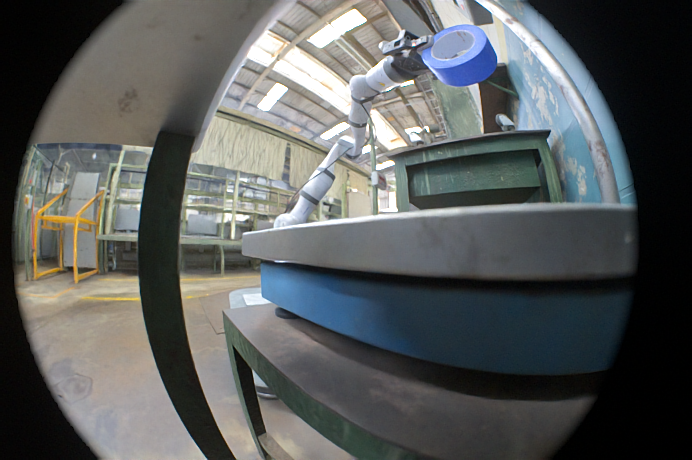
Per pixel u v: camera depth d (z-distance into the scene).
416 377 0.096
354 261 0.107
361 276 0.137
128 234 1.587
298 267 0.194
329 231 0.123
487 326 0.066
